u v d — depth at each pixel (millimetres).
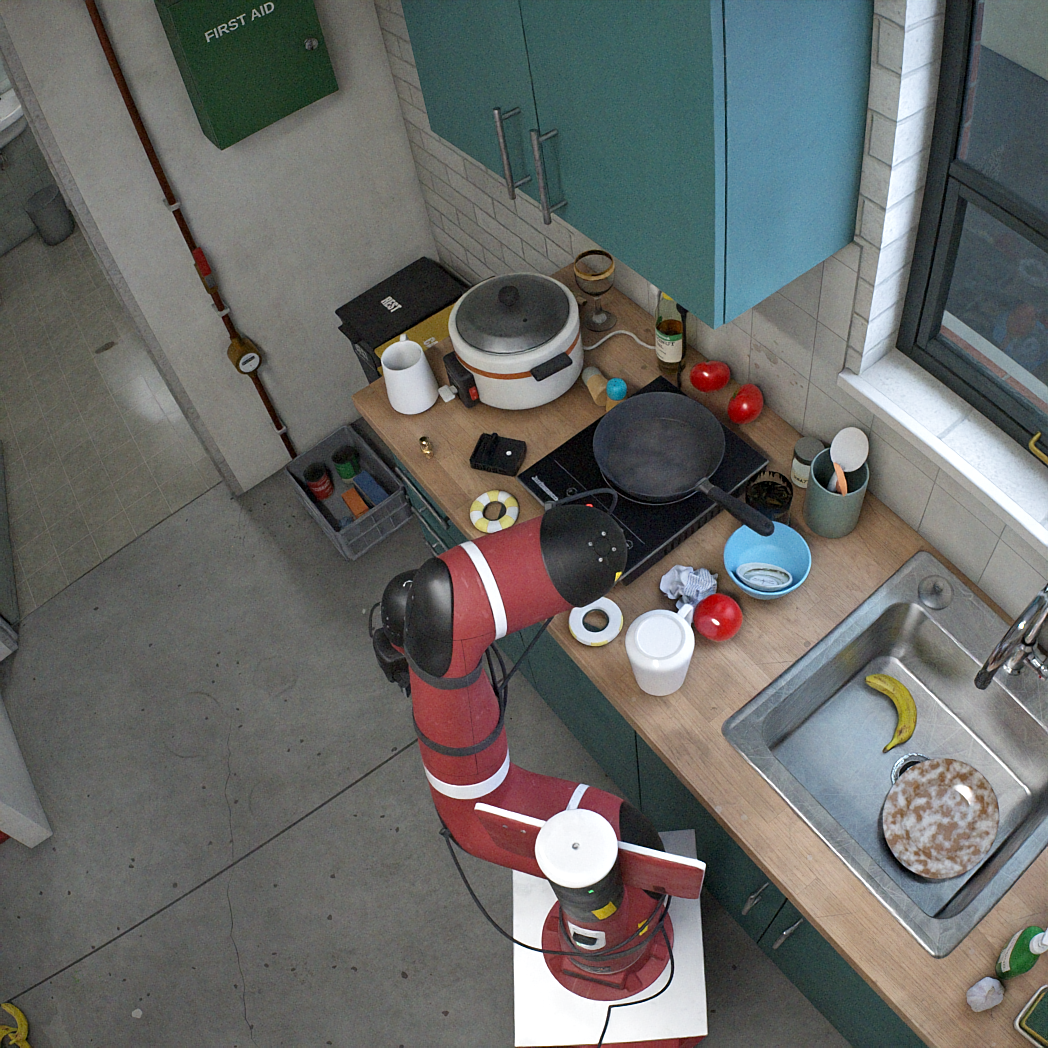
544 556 928
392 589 1301
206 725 2562
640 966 1310
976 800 1431
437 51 1429
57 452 3308
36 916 2233
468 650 927
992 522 1381
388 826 2326
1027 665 1350
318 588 2792
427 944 2126
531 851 1027
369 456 2927
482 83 1373
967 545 1472
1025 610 1100
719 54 915
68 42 1770
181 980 2108
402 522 2874
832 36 997
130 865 2320
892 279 1368
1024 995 1075
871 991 1333
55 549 3025
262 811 2387
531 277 1838
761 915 1681
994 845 1385
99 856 2342
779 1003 1915
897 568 1551
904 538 1583
